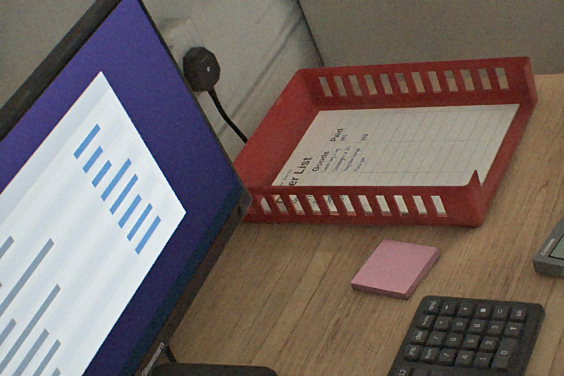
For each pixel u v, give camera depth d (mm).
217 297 1430
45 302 1045
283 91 1631
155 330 1171
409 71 1587
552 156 1431
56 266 1060
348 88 1648
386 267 1355
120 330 1127
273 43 1736
